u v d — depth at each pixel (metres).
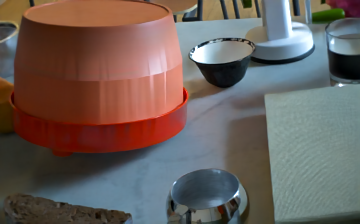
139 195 0.810
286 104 0.889
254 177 0.808
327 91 0.905
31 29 0.829
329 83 0.995
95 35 0.798
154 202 0.792
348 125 0.817
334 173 0.732
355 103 0.863
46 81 0.816
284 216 0.680
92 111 0.814
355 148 0.769
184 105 0.899
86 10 0.904
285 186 0.726
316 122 0.836
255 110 0.955
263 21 1.134
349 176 0.722
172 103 0.875
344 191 0.700
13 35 1.184
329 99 0.884
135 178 0.844
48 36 0.809
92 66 0.802
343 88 0.905
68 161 0.905
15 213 0.789
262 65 1.085
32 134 0.843
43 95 0.823
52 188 0.851
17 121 0.864
